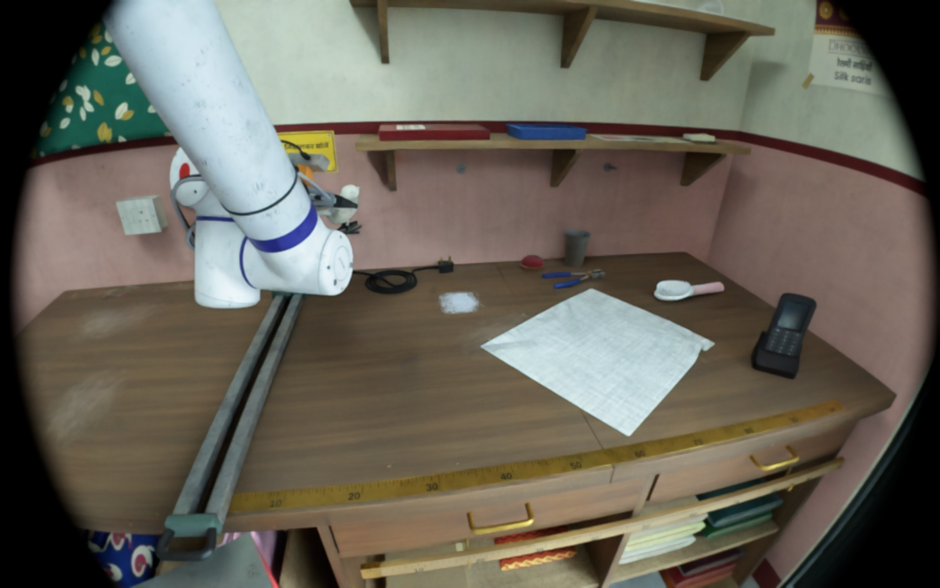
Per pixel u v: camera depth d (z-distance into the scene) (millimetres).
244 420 581
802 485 847
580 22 848
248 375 686
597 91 1027
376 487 513
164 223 961
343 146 980
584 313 925
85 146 776
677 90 1060
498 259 1199
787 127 974
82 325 831
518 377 720
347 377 711
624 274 1127
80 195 895
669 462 564
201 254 586
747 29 851
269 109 910
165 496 476
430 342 813
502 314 918
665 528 814
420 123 989
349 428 605
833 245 882
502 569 847
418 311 924
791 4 877
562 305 957
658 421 625
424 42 907
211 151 382
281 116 922
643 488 654
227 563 411
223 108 359
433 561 607
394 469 541
